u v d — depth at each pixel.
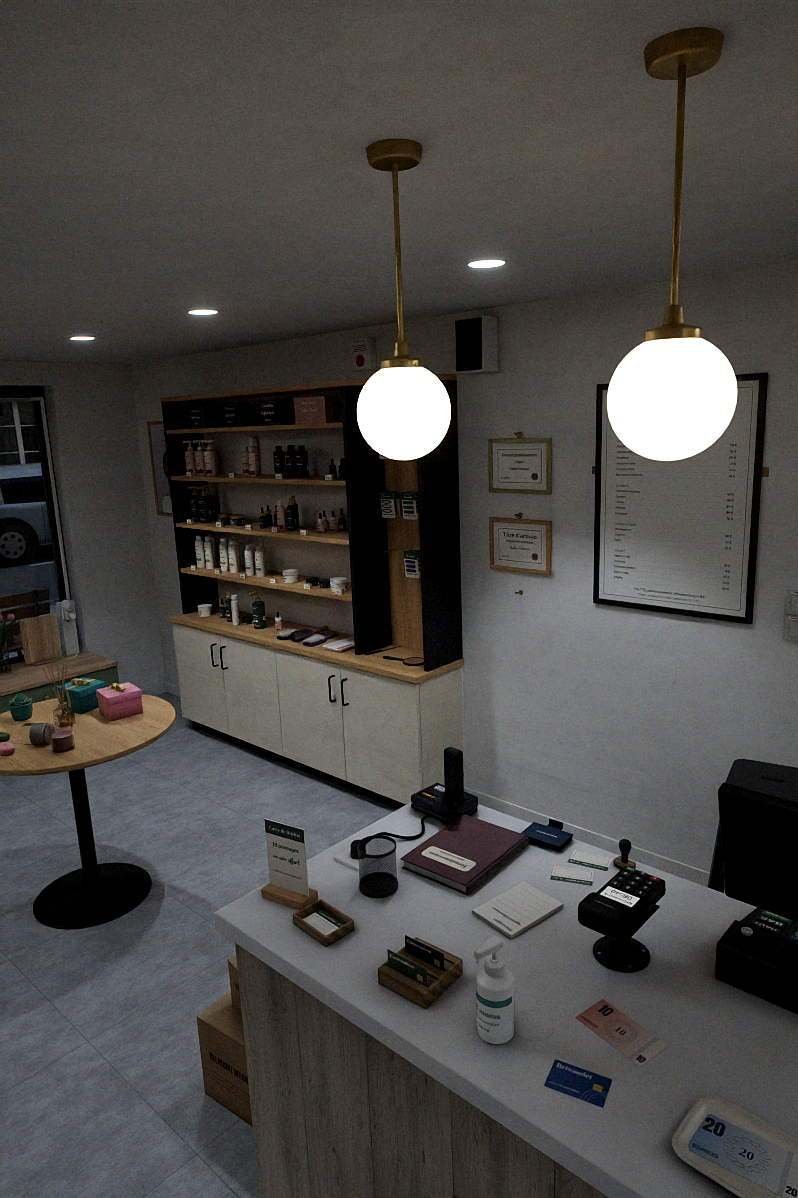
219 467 4.793
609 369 2.988
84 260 2.090
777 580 2.721
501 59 1.019
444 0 0.871
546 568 3.327
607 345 2.976
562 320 3.081
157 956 2.851
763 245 2.256
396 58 1.005
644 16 0.924
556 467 3.222
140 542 5.457
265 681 4.307
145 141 1.255
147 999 2.636
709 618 2.890
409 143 1.297
